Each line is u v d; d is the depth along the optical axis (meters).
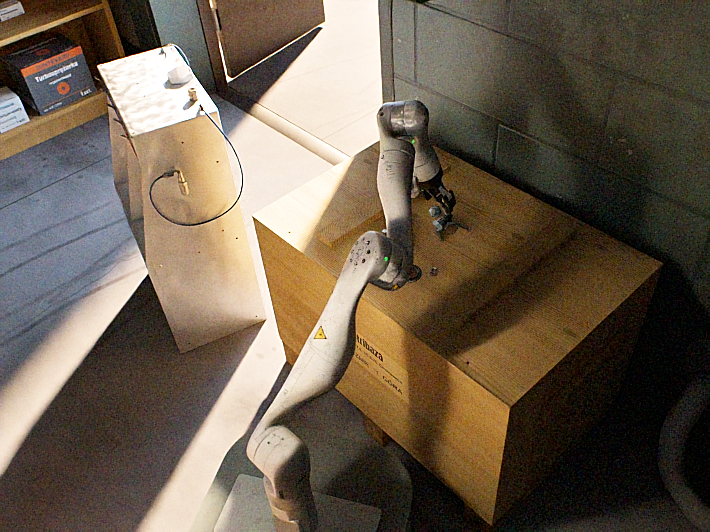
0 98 3.141
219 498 1.578
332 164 3.003
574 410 1.684
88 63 3.619
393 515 1.518
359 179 1.896
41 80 3.175
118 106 1.847
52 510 1.913
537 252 1.604
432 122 2.020
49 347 2.352
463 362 1.417
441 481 1.779
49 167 3.151
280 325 2.101
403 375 1.619
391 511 1.525
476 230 1.708
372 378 1.772
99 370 2.263
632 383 1.950
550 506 1.815
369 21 4.008
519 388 1.361
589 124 1.599
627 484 1.843
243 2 3.443
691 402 1.600
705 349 1.676
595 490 1.838
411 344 1.507
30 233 2.812
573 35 1.507
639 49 1.407
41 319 2.452
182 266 2.063
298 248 1.709
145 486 1.945
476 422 1.467
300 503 1.381
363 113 3.288
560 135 1.681
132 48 3.496
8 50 3.247
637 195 1.600
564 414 1.638
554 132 1.690
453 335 1.471
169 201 1.902
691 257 1.575
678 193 1.513
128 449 2.037
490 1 1.631
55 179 3.078
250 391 2.156
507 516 1.791
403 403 1.705
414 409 1.674
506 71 1.705
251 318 2.335
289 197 1.860
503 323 1.485
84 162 3.160
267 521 1.519
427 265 1.631
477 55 1.750
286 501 1.356
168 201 1.900
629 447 1.921
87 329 2.400
